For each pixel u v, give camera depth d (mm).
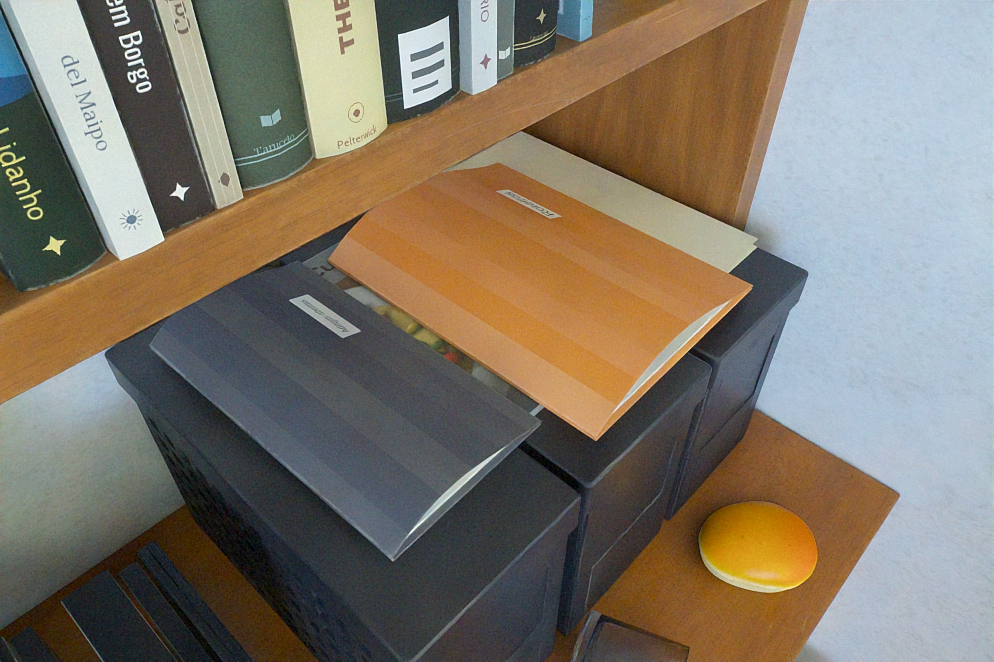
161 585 553
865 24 621
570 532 548
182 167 289
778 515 756
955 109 607
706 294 639
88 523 734
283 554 523
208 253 313
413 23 340
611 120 802
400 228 686
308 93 319
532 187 782
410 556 494
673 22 499
